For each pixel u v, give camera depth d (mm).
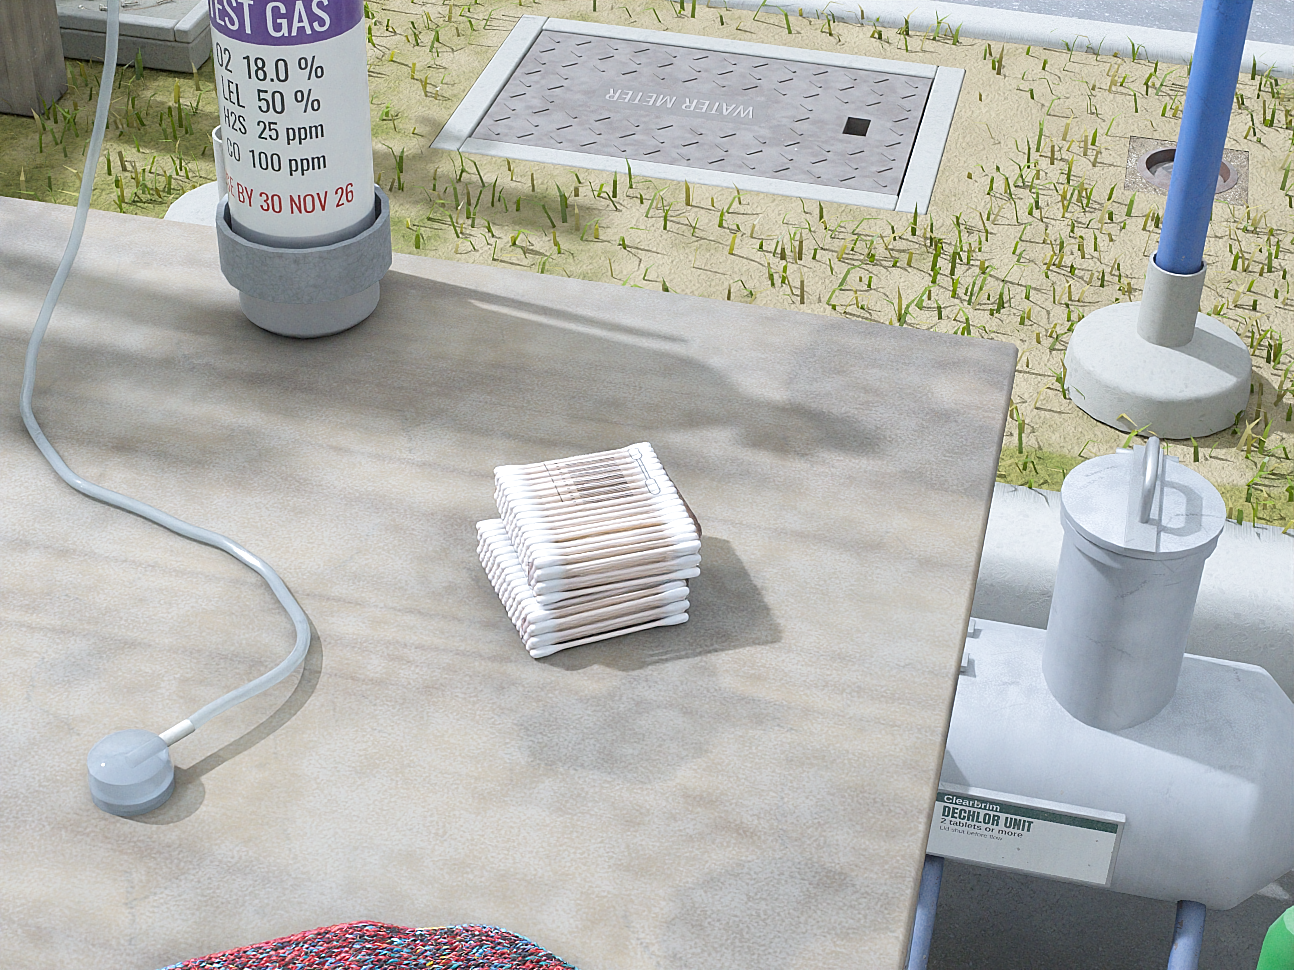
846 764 859
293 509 987
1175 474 1673
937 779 856
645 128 2854
